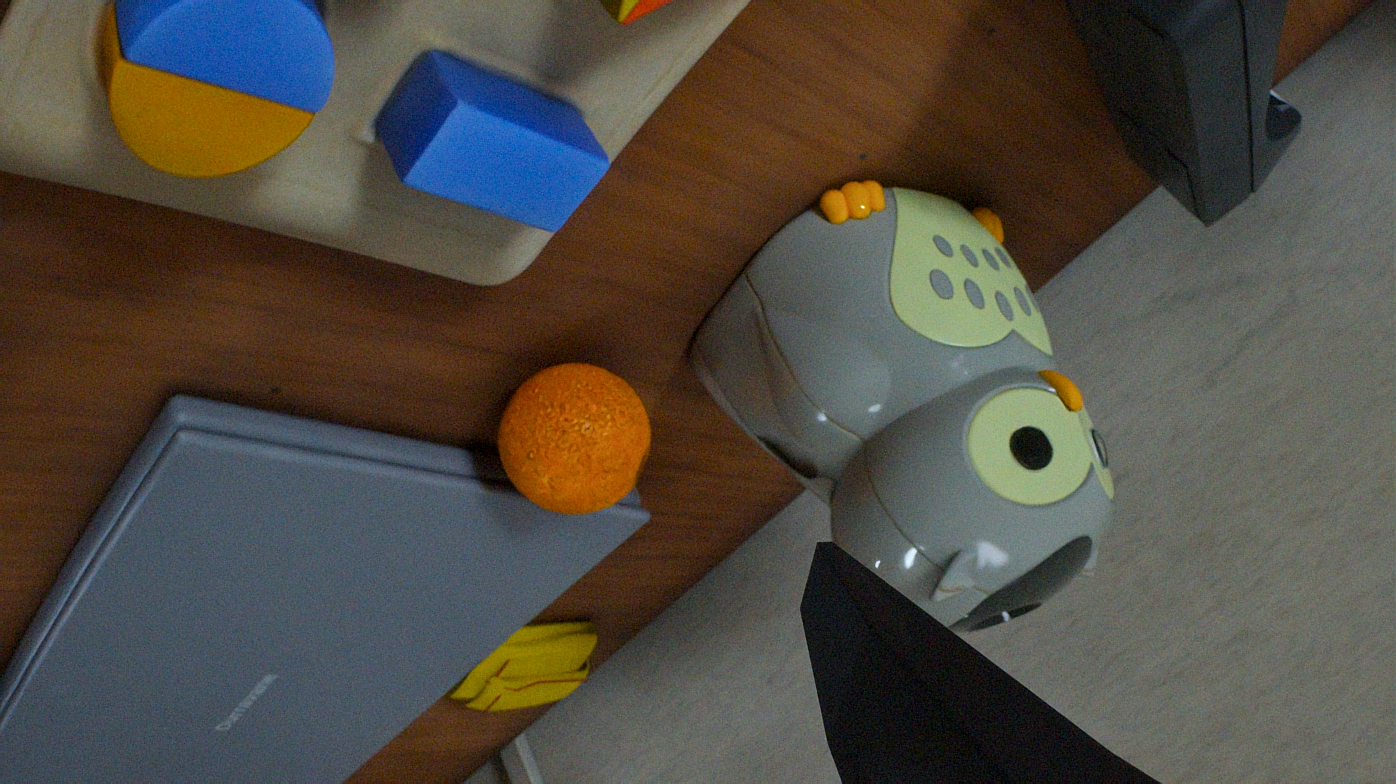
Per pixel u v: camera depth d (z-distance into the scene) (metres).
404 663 0.529
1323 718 0.448
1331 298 0.452
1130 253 0.513
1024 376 0.388
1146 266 0.508
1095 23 0.340
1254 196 0.475
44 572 0.385
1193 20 0.295
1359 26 0.439
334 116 0.264
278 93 0.224
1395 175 0.432
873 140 0.390
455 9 0.256
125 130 0.210
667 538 0.589
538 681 0.624
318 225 0.291
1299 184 0.461
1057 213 0.478
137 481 0.349
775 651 0.633
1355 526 0.443
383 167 0.285
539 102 0.285
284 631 0.456
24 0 0.193
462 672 0.564
